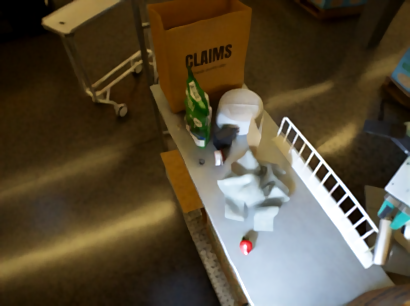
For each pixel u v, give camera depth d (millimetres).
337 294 684
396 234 904
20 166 2082
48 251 1692
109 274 1623
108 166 2086
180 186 1403
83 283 1583
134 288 1577
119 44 3050
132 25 3292
